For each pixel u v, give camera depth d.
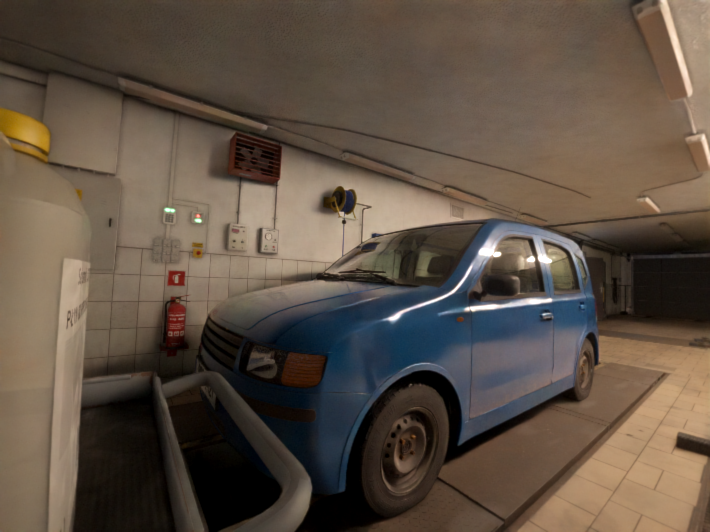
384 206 4.652
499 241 1.948
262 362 1.290
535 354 2.013
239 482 1.912
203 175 3.140
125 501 0.249
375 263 4.523
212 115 2.863
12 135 0.207
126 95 2.709
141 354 2.790
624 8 1.665
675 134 2.997
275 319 1.291
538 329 2.045
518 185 4.834
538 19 1.783
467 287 1.627
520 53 2.064
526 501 1.395
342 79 2.435
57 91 2.398
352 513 1.288
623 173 4.106
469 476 1.567
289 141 3.602
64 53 2.192
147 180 2.844
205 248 3.142
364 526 1.220
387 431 1.243
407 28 1.905
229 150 3.228
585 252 10.090
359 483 1.172
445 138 3.370
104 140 2.584
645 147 3.318
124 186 2.736
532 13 1.745
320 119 3.073
